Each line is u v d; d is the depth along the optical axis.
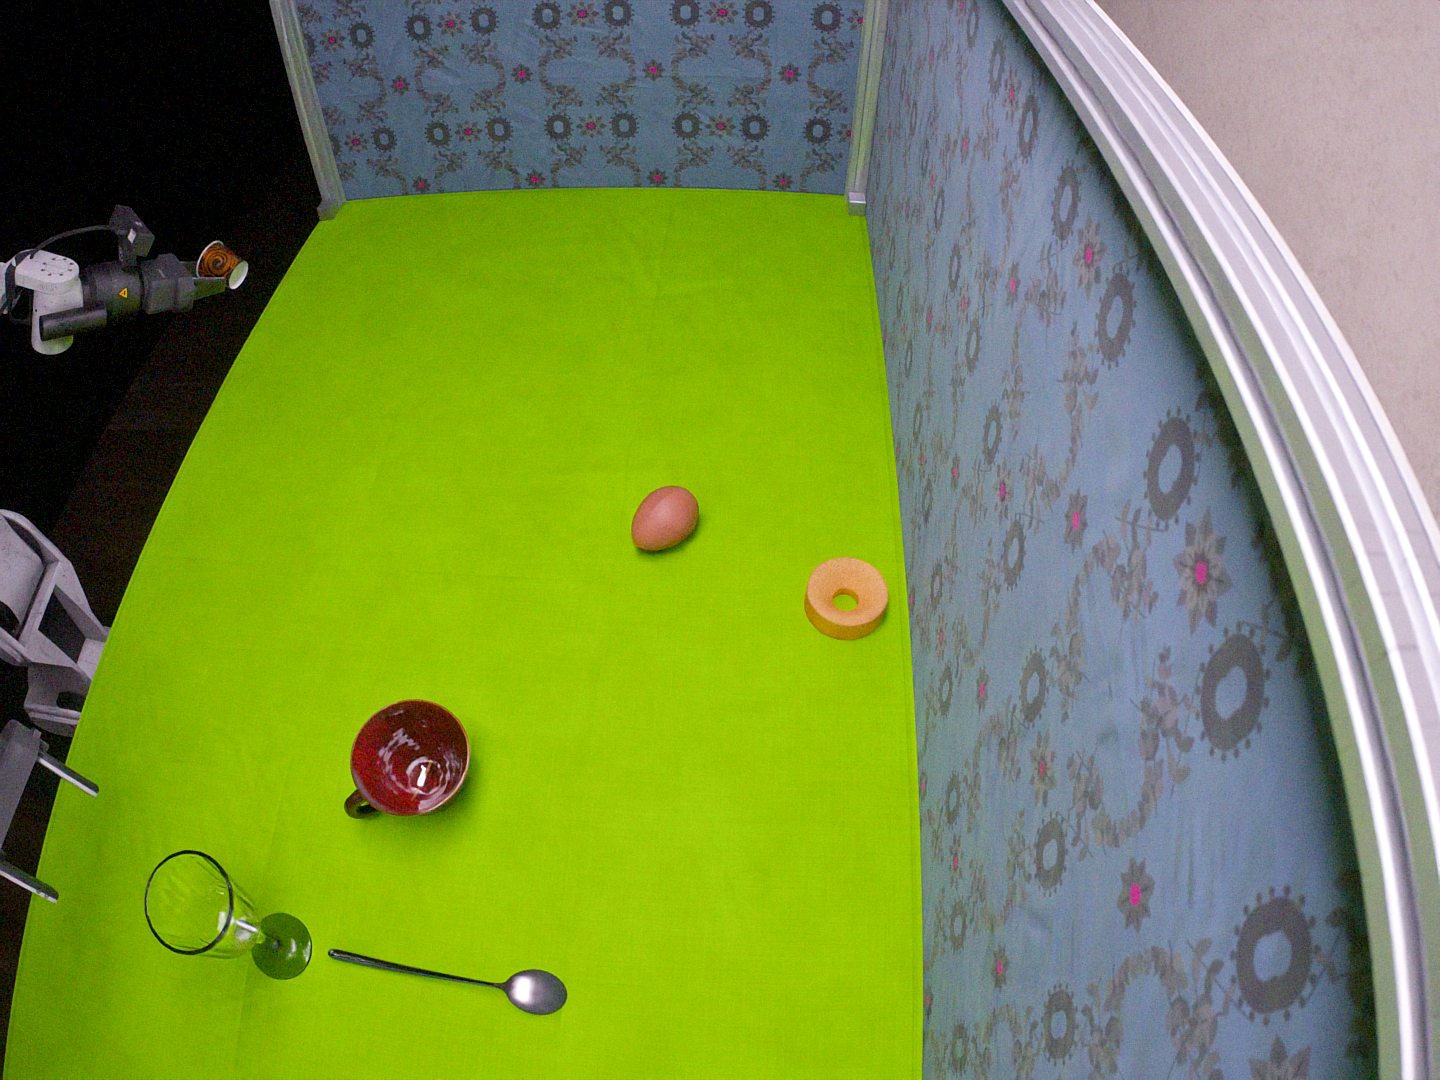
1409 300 0.389
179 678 0.825
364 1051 0.624
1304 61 0.457
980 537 0.625
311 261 1.241
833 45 1.105
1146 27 0.716
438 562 0.916
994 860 0.528
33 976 0.613
